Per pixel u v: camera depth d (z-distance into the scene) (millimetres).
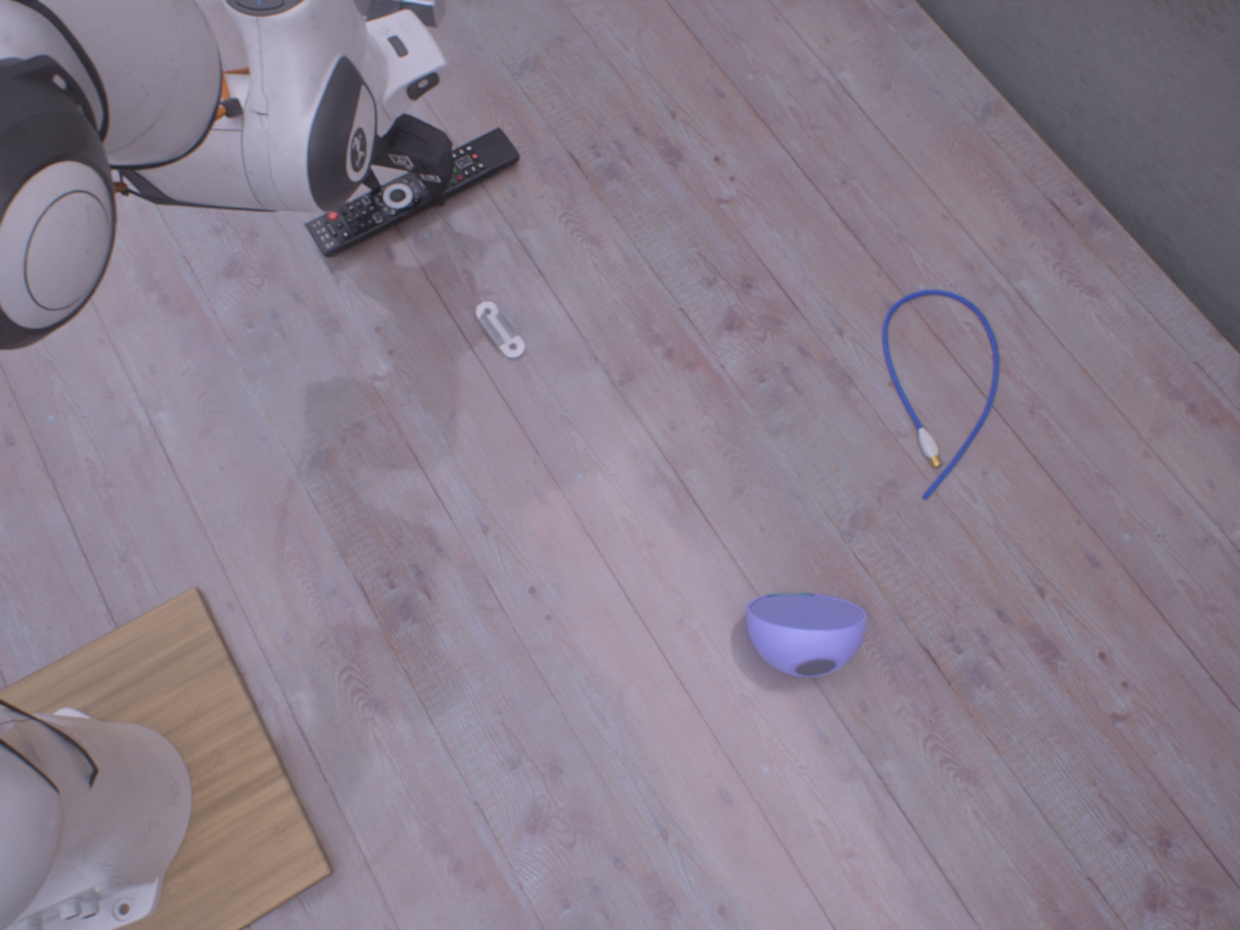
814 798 873
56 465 975
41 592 931
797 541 954
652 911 840
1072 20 1070
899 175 1100
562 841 859
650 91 1138
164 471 973
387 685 904
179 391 1003
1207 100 982
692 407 1001
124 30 472
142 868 801
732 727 893
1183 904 845
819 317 1038
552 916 838
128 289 1043
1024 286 1053
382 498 966
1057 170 1104
